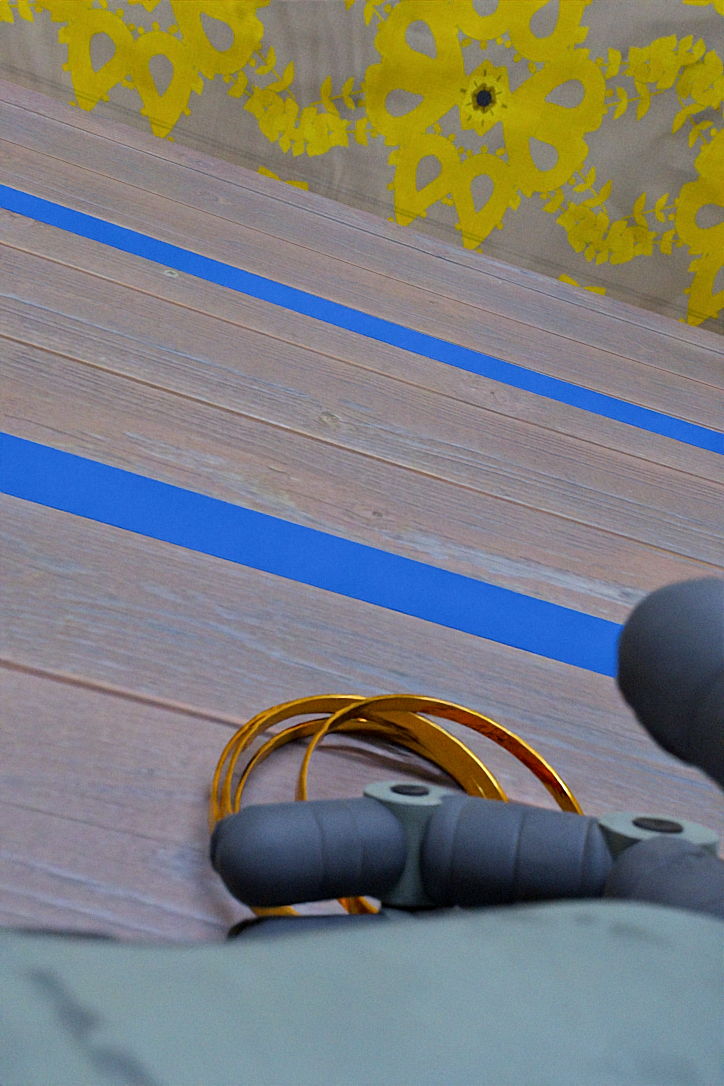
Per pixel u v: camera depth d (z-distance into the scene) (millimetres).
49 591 244
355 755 230
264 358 409
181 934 178
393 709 224
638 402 521
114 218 492
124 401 338
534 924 53
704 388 582
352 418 388
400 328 498
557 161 649
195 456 323
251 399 372
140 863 188
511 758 247
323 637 263
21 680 217
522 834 131
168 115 649
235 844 126
